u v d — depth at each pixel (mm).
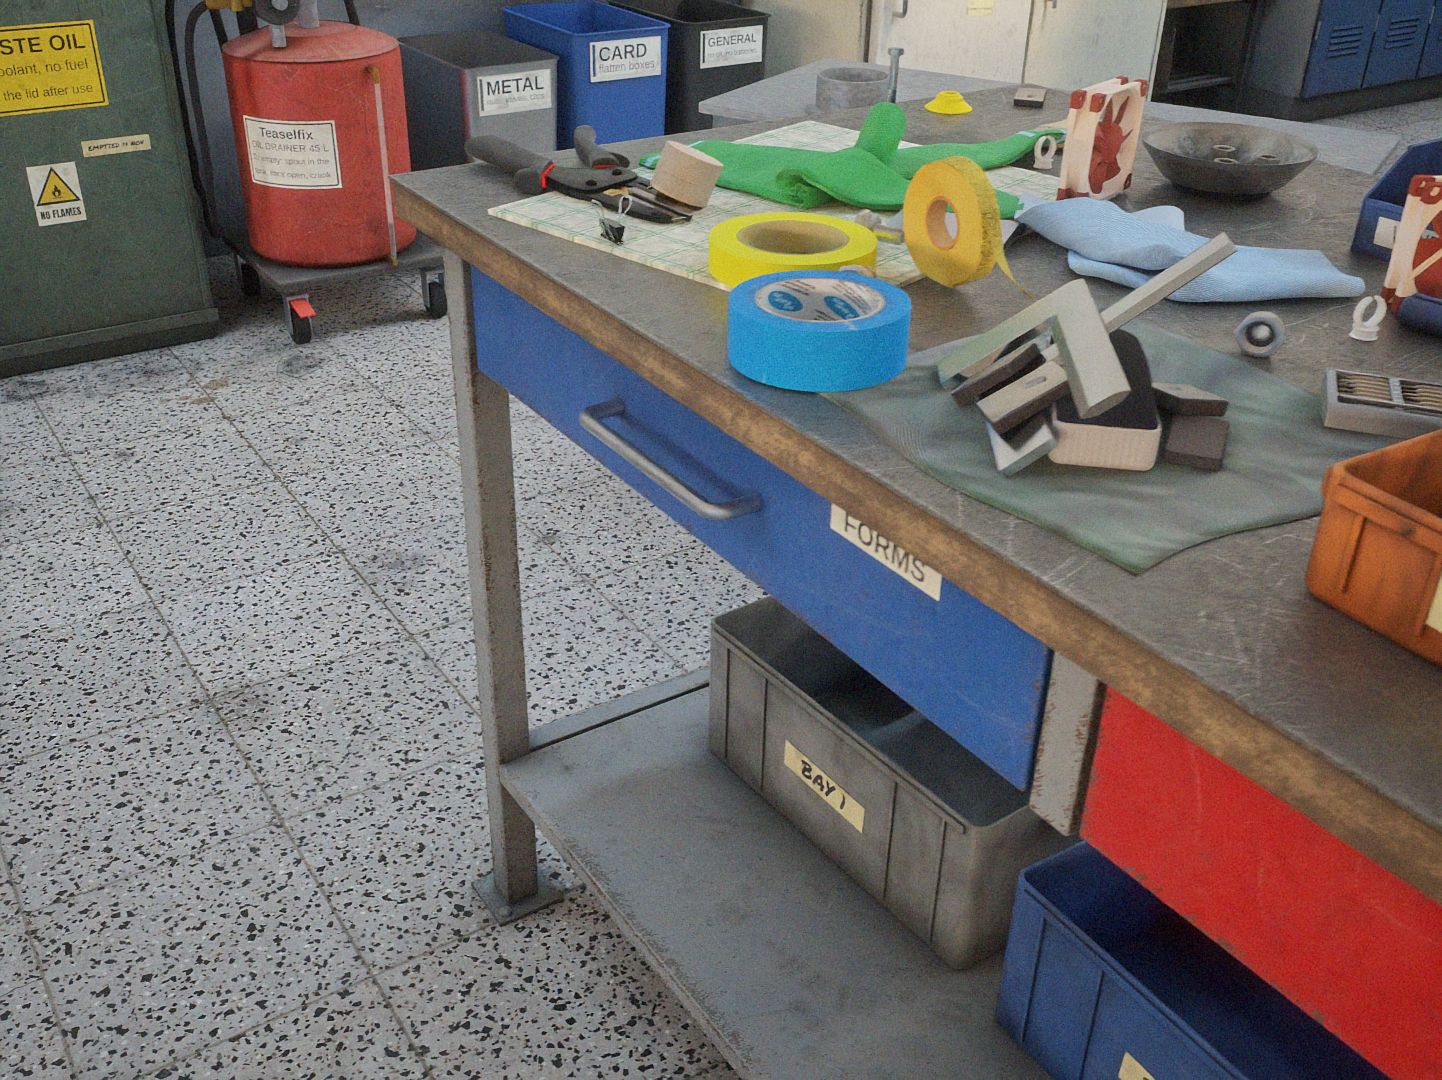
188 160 2930
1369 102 5239
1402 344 937
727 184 1206
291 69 2856
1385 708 583
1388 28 5043
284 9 2822
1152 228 1094
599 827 1435
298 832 1735
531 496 2503
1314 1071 1182
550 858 1704
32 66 2689
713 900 1349
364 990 1521
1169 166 1217
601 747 1548
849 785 1331
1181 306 992
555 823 1439
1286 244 1118
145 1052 1445
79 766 1836
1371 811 547
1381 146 2111
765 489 926
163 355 3026
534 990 1525
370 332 3162
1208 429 791
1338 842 610
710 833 1430
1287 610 647
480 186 1217
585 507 2471
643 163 1262
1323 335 948
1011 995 1192
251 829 1738
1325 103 5093
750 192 1191
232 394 2858
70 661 2040
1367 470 645
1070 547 694
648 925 1319
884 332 842
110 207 2876
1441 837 524
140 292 2982
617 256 1063
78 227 2858
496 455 1347
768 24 4030
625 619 2163
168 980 1528
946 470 760
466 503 1388
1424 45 5214
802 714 1363
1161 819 697
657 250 1064
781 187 1165
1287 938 649
